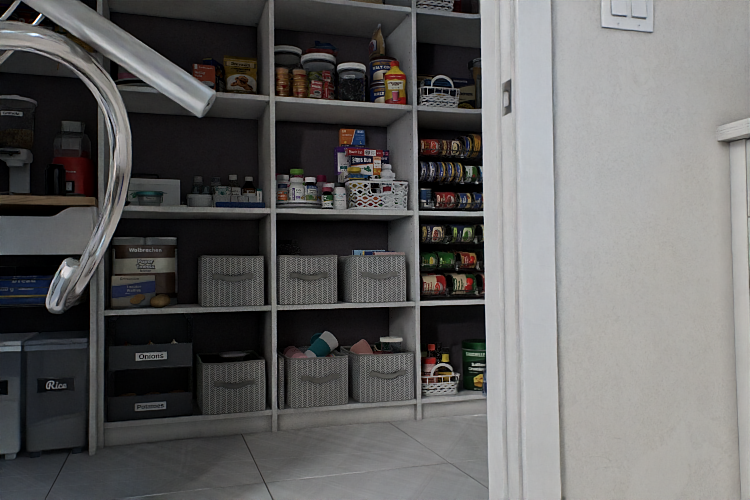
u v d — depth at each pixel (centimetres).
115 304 257.6
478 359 299.2
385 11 287.9
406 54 294.8
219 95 263.6
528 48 124.8
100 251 39.6
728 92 140.1
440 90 295.6
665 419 132.9
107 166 266.3
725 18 140.4
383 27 306.6
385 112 292.0
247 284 263.3
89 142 281.9
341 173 300.9
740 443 137.3
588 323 128.5
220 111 287.1
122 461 229.7
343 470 214.9
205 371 257.7
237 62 273.9
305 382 268.9
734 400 138.0
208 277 259.3
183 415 256.7
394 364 280.3
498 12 129.4
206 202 263.0
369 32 312.8
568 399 126.7
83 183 260.7
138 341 283.4
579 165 129.0
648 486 131.2
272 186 268.2
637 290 132.0
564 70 128.7
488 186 133.9
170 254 276.9
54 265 274.2
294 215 280.7
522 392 122.9
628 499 129.8
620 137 132.0
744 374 136.2
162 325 286.5
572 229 128.1
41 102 277.1
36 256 274.6
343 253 312.8
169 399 255.4
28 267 273.7
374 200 282.2
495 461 129.2
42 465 227.4
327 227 310.9
